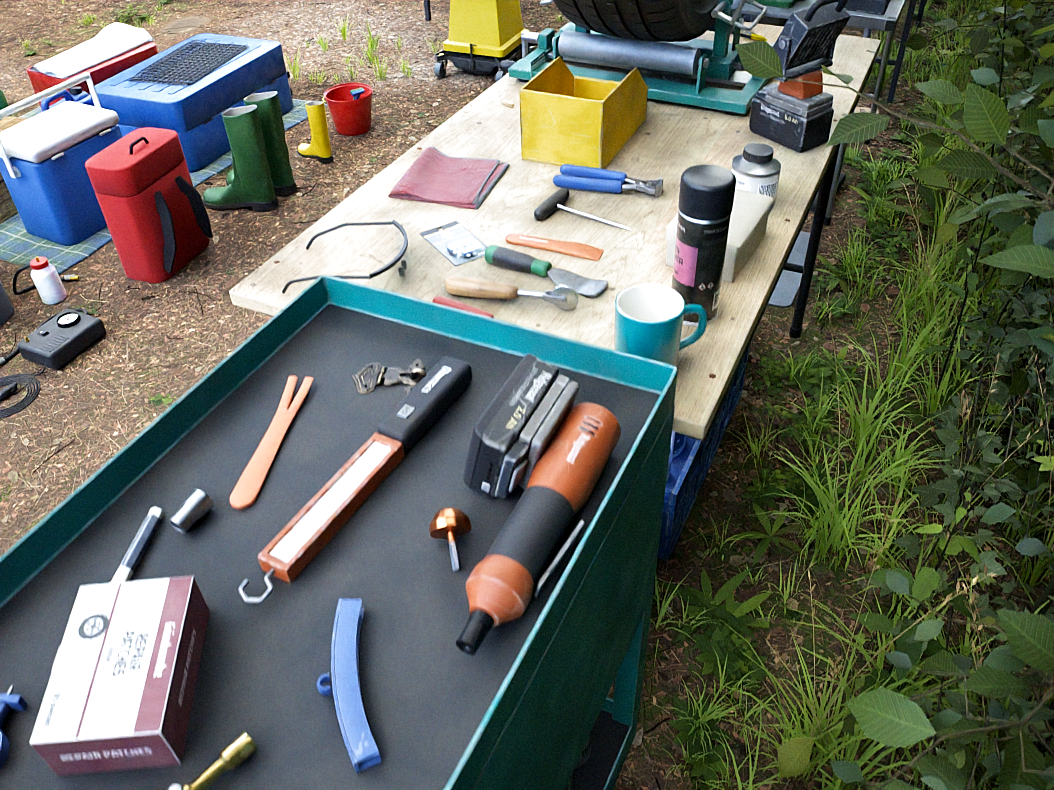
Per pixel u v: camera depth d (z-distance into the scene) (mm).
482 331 1002
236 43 3610
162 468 873
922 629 988
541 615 683
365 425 914
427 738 649
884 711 848
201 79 3305
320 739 650
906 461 2068
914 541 1625
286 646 712
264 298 1206
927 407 2159
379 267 1258
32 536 761
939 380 2121
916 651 1317
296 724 659
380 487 846
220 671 696
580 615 797
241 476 855
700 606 1763
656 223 1333
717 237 1047
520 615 710
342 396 951
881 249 2741
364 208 1393
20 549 753
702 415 1001
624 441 886
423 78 4005
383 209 1389
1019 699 1249
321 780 625
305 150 3390
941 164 1107
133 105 3217
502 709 642
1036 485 1633
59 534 789
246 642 716
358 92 3402
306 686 684
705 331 1122
